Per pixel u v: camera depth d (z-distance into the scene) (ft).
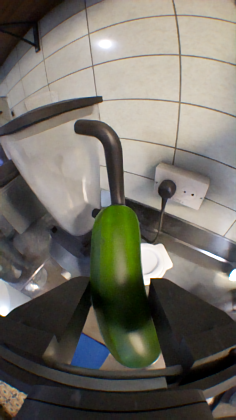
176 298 0.237
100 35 0.403
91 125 0.367
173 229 1.400
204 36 0.188
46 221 1.825
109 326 0.248
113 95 0.790
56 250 0.987
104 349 0.772
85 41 0.466
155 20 0.210
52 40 0.470
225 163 0.697
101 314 0.265
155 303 0.264
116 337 0.235
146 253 0.998
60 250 0.950
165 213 1.325
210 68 0.345
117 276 0.283
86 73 0.714
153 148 0.956
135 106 0.784
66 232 0.907
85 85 0.808
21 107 1.370
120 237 0.309
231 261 1.146
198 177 0.840
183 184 0.894
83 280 0.327
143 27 0.282
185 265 1.260
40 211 1.884
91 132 0.379
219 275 1.113
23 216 1.649
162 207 1.054
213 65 0.319
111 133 0.369
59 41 0.480
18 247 1.546
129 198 1.507
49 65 0.724
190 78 0.460
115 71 0.630
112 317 0.253
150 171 1.119
